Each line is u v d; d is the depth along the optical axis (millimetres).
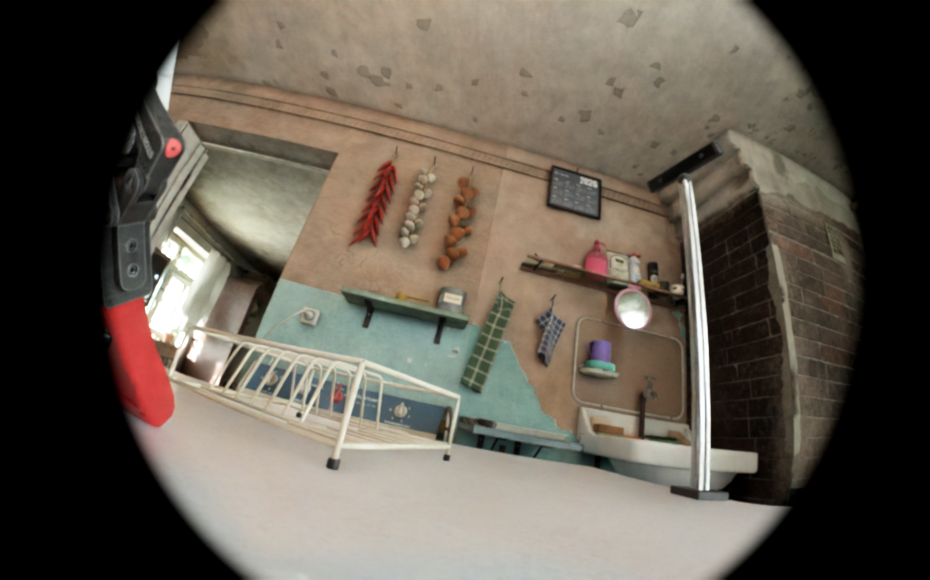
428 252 1534
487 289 1521
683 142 1598
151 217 138
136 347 161
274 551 96
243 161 2419
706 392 490
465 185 1615
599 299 1610
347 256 1455
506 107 1633
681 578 128
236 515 113
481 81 1525
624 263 1634
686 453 976
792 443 932
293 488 171
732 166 1461
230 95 1646
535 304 1537
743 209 1422
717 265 1520
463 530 170
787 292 1156
